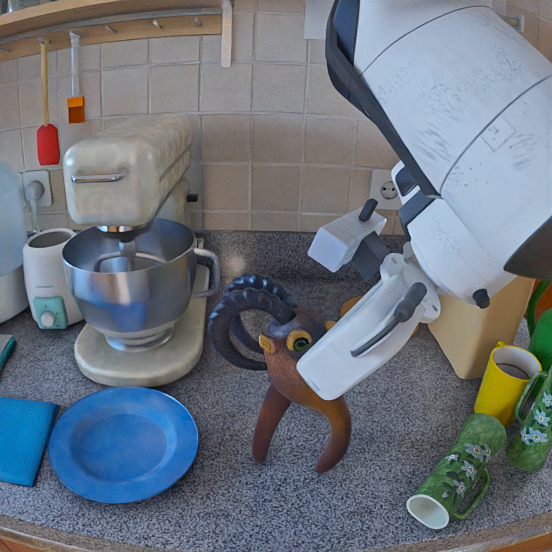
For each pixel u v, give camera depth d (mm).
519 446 465
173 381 601
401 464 488
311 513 426
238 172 830
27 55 670
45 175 798
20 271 708
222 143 802
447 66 156
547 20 668
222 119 780
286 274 915
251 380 629
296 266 907
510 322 584
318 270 913
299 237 877
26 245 663
